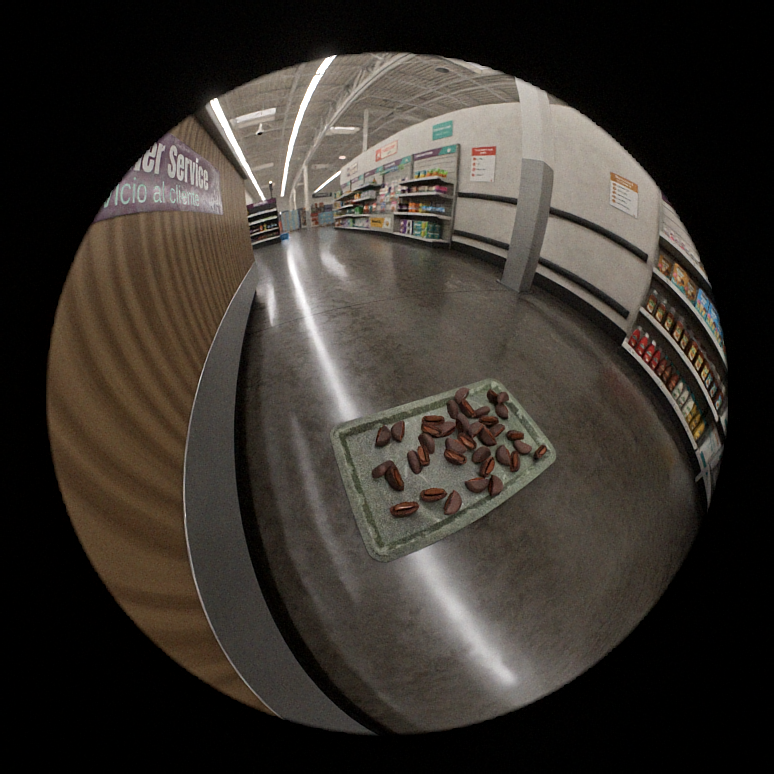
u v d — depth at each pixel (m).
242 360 0.676
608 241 0.722
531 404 0.571
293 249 2.700
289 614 0.208
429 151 1.712
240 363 0.645
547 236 1.300
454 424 0.492
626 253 0.608
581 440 0.470
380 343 0.753
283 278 1.420
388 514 0.369
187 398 0.225
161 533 0.083
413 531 0.345
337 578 0.278
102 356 0.055
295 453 0.453
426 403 0.541
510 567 0.275
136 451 0.094
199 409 0.251
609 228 0.629
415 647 0.175
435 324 0.867
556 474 0.408
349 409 0.547
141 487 0.084
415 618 0.224
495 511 0.366
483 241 2.052
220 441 0.294
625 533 0.223
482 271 1.728
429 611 0.233
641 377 0.746
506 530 0.333
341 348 0.729
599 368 0.754
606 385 0.661
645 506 0.242
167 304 0.180
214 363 0.348
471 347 0.760
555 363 0.735
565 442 0.471
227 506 0.232
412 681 0.106
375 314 0.912
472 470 0.432
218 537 0.170
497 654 0.128
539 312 1.135
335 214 5.558
